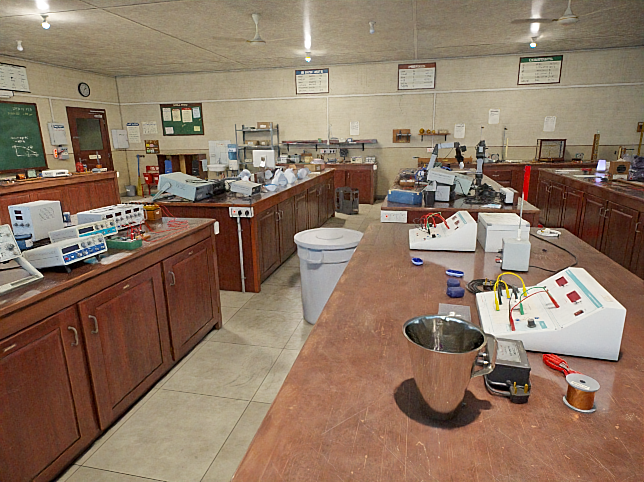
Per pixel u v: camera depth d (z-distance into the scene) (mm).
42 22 5389
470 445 800
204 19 5349
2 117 7419
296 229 5110
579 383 895
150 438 2063
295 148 9558
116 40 6429
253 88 9433
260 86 9385
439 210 3322
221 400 2347
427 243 2114
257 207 3830
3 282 1764
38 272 1769
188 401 2344
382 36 6450
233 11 5027
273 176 6116
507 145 8315
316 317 3209
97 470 1873
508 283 1647
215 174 10179
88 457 1950
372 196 8685
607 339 1068
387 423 864
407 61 8562
